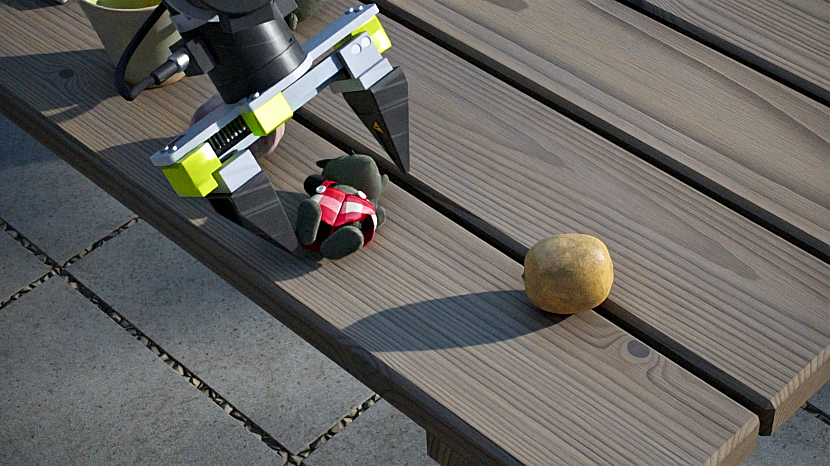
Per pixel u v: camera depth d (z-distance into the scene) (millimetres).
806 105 1017
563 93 1036
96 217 2102
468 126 1016
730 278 907
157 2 1076
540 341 878
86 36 1105
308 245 939
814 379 865
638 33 1080
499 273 918
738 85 1035
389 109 940
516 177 978
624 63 1057
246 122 898
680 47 1067
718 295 898
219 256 947
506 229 945
